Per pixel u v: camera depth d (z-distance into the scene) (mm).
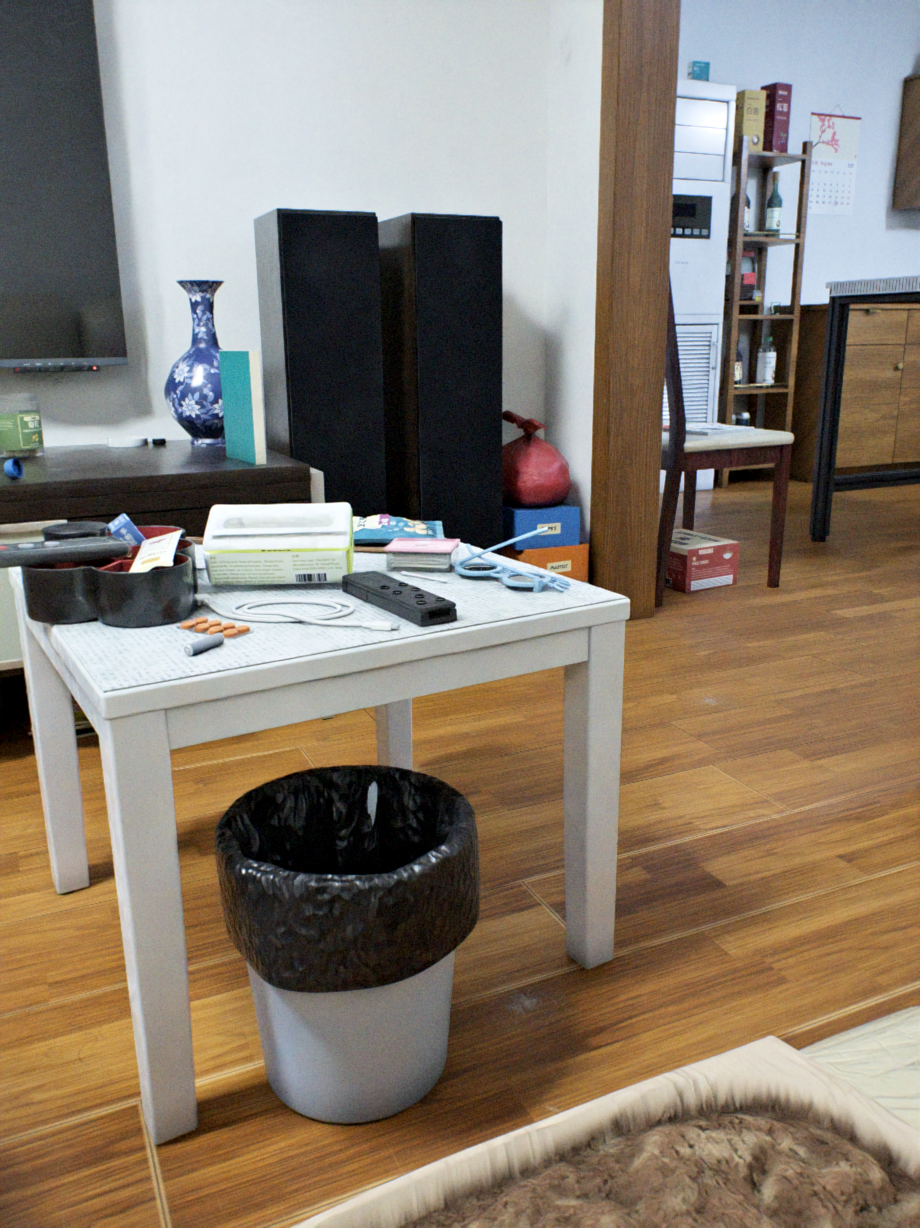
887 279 3061
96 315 2097
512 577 1121
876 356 4818
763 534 3666
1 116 1942
